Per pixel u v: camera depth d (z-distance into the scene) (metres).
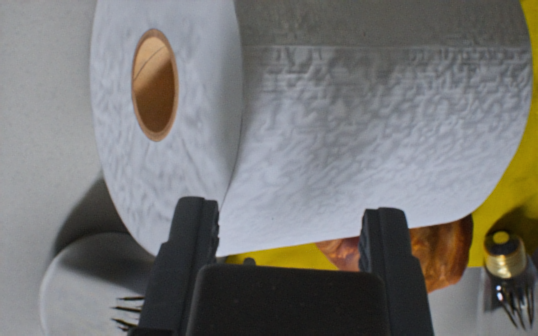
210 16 0.223
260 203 0.231
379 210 0.203
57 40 0.294
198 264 0.185
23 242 0.351
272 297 0.129
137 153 0.271
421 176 0.260
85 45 0.301
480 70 0.256
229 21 0.214
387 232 0.195
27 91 0.302
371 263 0.187
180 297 0.174
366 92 0.232
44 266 0.367
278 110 0.217
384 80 0.235
